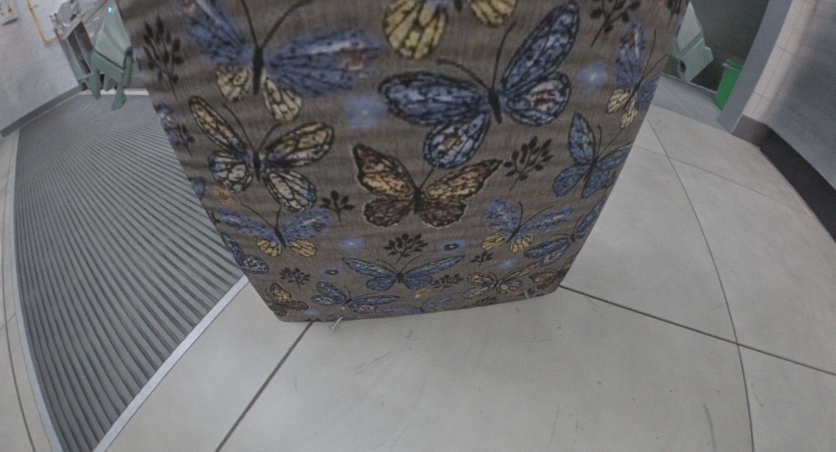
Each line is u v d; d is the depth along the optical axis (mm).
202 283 349
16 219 470
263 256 207
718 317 287
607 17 92
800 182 514
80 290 322
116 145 752
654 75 128
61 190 559
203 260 379
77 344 257
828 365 188
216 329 301
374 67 101
